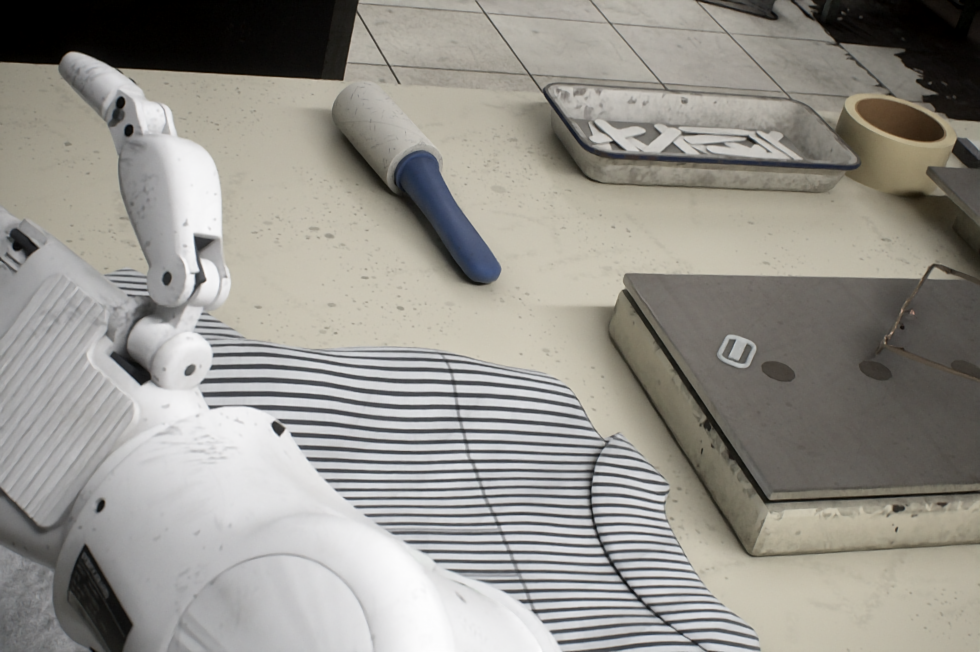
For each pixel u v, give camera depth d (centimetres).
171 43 264.0
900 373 106.1
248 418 43.5
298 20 268.5
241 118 127.0
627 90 138.6
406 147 119.5
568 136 132.6
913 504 96.5
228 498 39.4
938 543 99.2
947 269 114.5
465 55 375.0
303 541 37.3
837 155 139.0
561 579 87.5
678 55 403.2
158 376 44.8
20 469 45.3
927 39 456.3
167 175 45.0
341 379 93.4
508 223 122.1
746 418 97.8
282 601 36.9
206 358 45.5
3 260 49.7
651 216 128.0
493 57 377.5
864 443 98.2
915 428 100.9
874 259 130.2
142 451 41.4
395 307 109.1
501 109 138.4
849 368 105.2
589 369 107.9
